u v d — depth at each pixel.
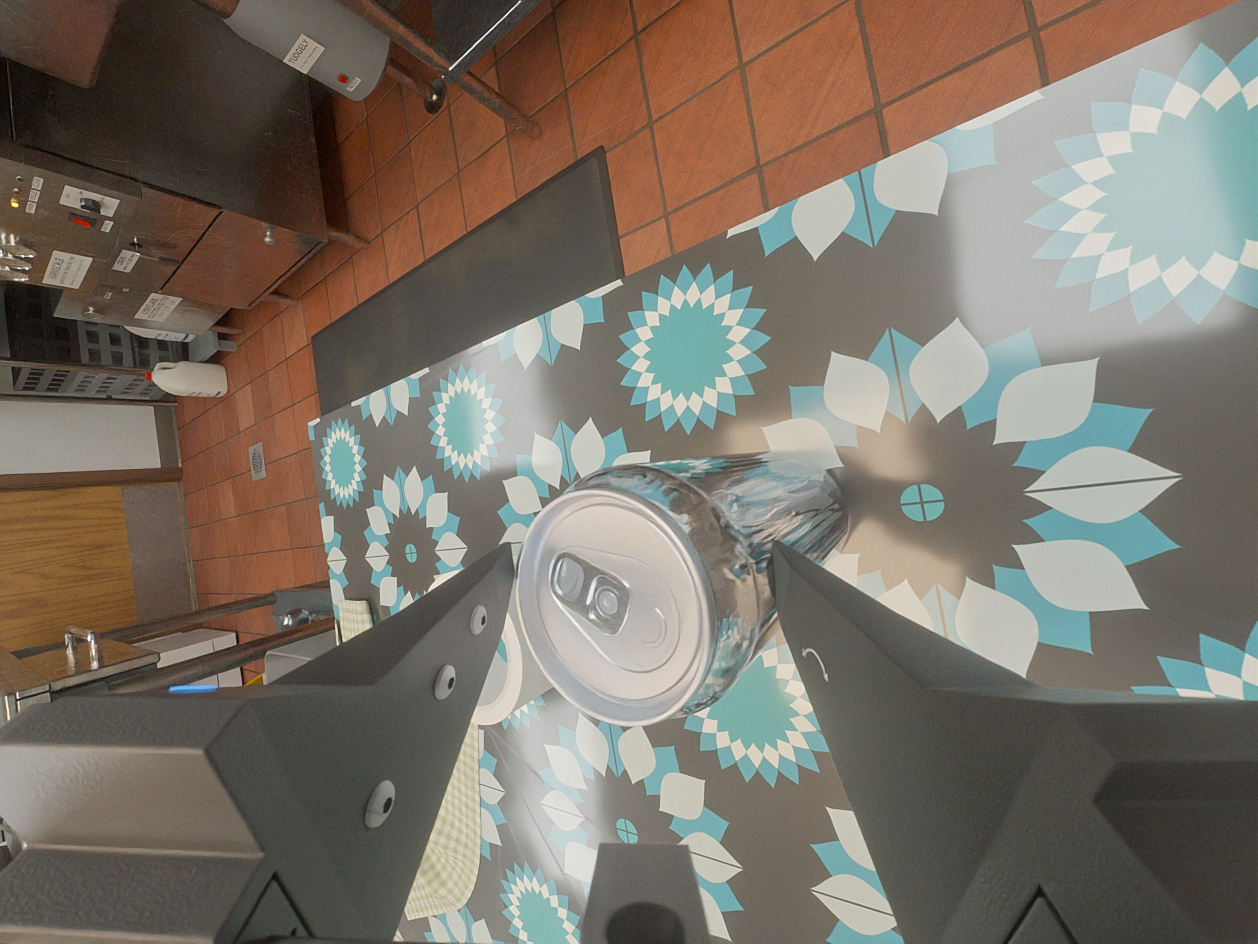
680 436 0.270
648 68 1.040
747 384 0.247
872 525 0.219
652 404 0.279
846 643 0.086
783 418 0.238
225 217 1.332
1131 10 0.635
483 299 1.362
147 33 1.210
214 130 1.306
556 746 0.339
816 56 0.855
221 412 2.551
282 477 2.178
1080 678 0.182
